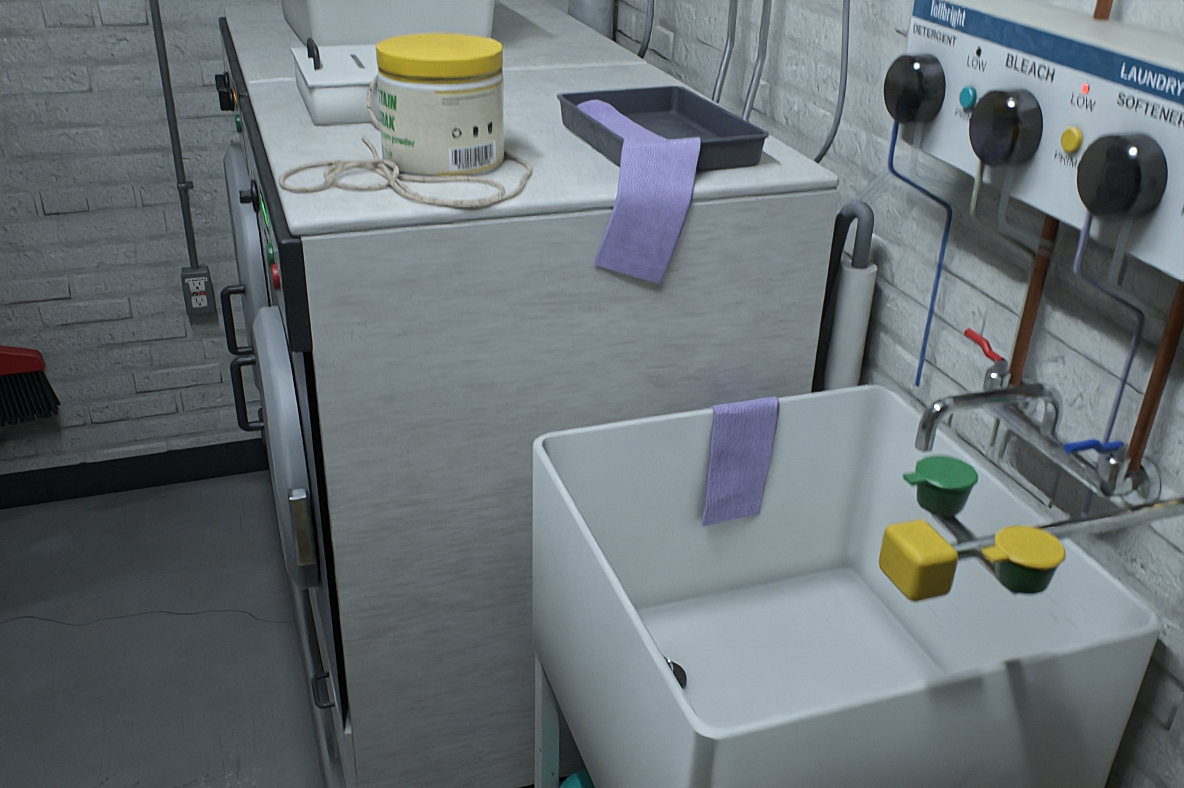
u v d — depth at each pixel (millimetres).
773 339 1579
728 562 1674
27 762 2105
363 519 1496
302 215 1296
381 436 1445
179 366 2797
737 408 1539
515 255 1386
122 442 2840
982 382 1460
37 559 2640
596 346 1488
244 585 2579
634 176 1407
